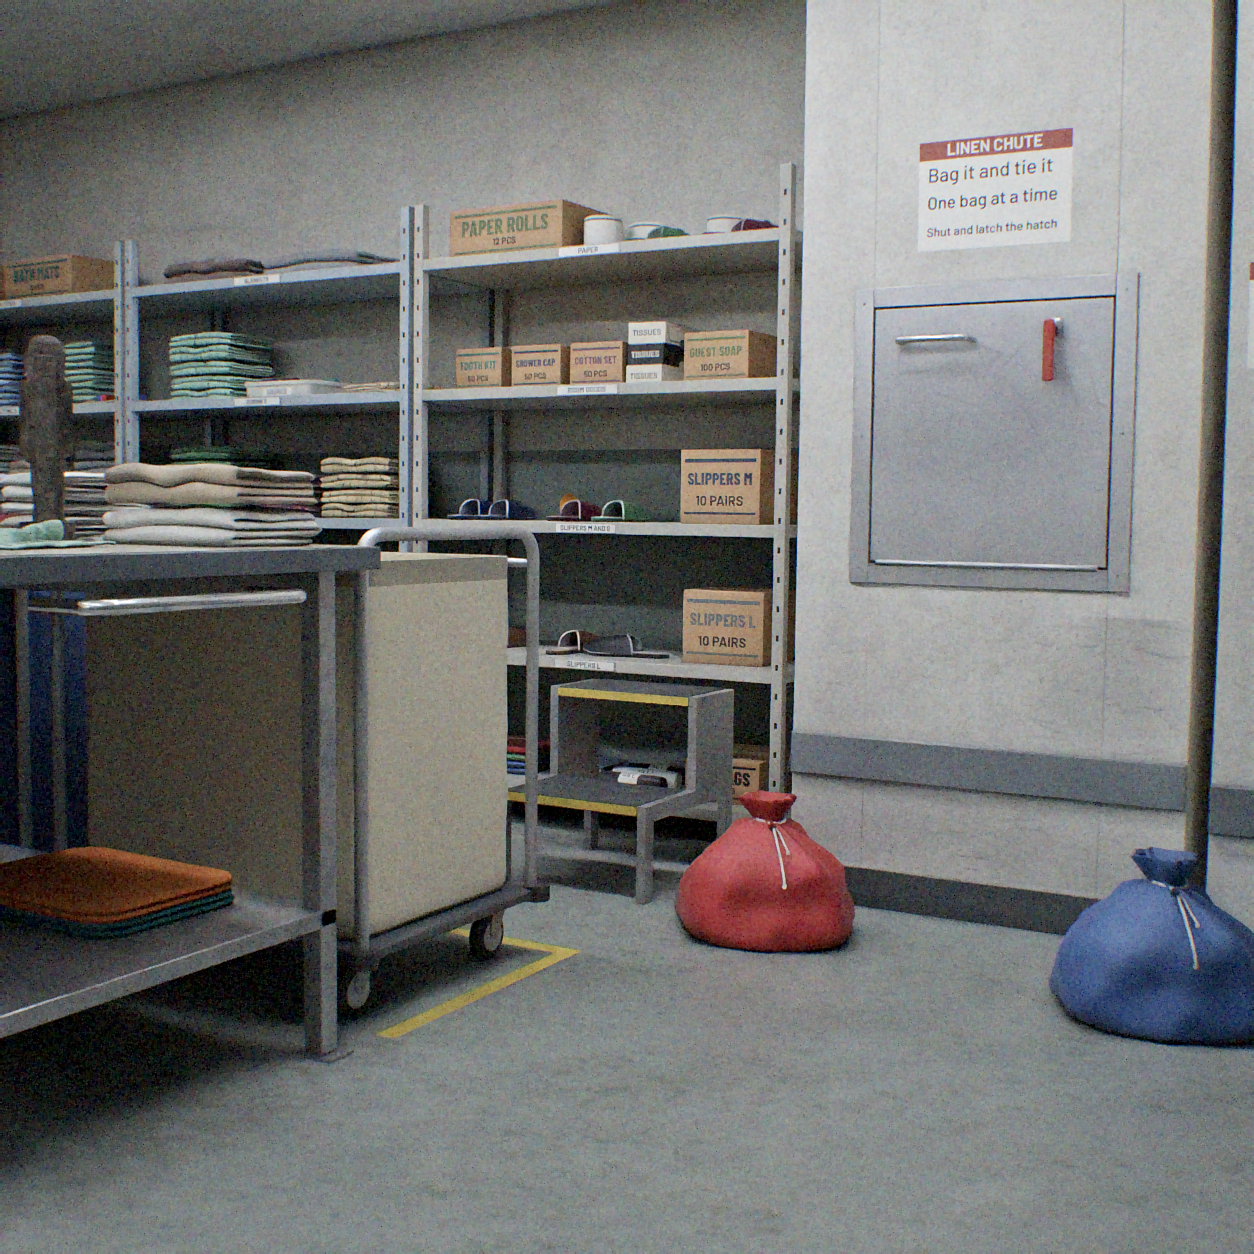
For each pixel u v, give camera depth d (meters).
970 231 3.300
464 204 4.858
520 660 4.313
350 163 5.080
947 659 3.385
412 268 4.443
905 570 3.415
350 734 2.644
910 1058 2.528
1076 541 3.223
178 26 4.782
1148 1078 2.441
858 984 2.927
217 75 5.335
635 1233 1.899
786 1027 2.677
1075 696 3.247
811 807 3.571
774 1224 1.927
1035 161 3.220
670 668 4.072
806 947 3.124
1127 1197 2.008
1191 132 3.060
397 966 3.006
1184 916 2.636
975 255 3.298
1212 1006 2.583
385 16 4.679
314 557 2.342
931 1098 2.353
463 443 4.914
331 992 2.506
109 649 2.921
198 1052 2.509
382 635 2.676
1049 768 3.268
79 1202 1.953
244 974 2.937
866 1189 2.031
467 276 4.510
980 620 3.342
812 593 3.538
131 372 5.024
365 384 4.677
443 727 2.842
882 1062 2.508
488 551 4.806
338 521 4.616
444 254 4.909
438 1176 2.055
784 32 4.277
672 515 4.548
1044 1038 2.629
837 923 3.132
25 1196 1.966
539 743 4.609
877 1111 2.300
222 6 4.588
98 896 2.362
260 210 5.291
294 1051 2.509
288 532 2.401
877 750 3.463
